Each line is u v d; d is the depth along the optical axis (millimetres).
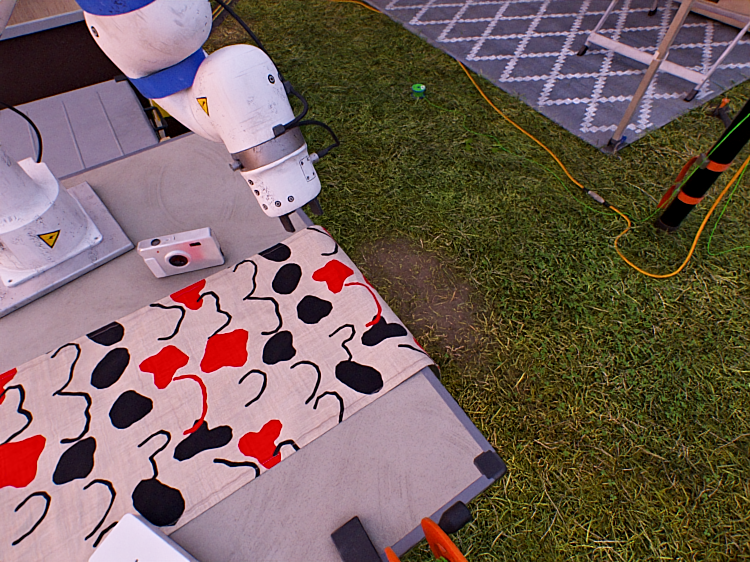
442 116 2024
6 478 446
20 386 506
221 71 385
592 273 1450
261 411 479
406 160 1851
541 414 1187
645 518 1037
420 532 406
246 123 405
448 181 1741
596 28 2251
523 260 1509
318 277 584
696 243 1531
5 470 451
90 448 461
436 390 488
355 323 539
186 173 726
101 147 887
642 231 1564
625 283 1432
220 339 534
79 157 866
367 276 1487
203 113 423
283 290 576
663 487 1075
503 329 1349
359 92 2145
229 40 2523
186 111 438
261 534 410
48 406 490
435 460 444
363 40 2498
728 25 2437
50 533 416
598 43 2241
